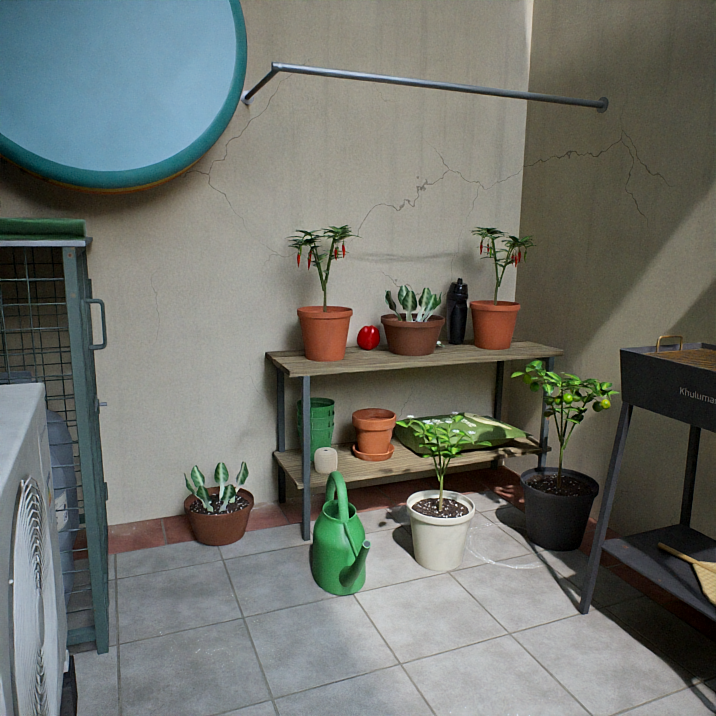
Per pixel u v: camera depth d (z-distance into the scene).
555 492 1.894
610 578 1.748
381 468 2.031
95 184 1.591
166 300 1.952
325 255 1.989
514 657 1.415
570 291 2.155
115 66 1.554
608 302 1.992
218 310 2.021
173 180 1.890
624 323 1.935
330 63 2.000
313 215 2.079
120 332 1.919
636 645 1.460
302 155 2.025
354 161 2.096
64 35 1.502
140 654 1.407
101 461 1.908
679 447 1.772
